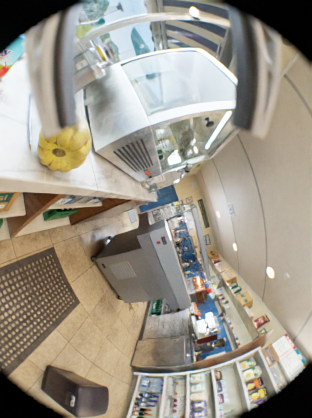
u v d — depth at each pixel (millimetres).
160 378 736
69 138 114
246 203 1731
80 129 122
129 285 1307
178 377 696
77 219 1031
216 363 636
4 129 53
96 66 167
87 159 282
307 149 334
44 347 272
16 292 350
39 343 262
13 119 63
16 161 85
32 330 289
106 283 1401
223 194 2591
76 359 406
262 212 1328
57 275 774
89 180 271
